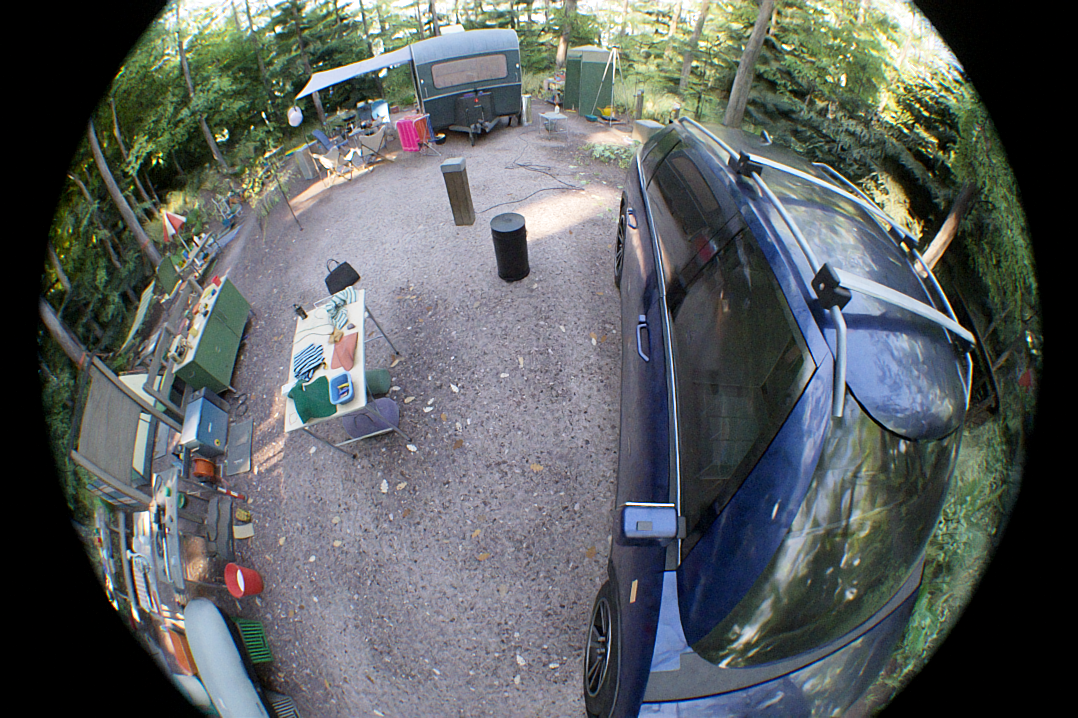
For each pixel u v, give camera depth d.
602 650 0.856
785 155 1.137
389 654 1.031
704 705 0.346
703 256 0.964
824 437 0.453
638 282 1.496
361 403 1.326
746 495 0.556
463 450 1.874
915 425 0.336
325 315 1.688
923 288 0.527
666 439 0.914
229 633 0.530
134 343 2.177
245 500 1.496
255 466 1.695
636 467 1.046
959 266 1.112
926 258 1.425
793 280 0.590
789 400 0.535
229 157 6.192
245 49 4.363
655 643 0.533
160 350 1.351
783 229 0.690
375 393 2.068
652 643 0.540
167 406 1.311
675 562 0.676
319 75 3.695
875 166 1.783
